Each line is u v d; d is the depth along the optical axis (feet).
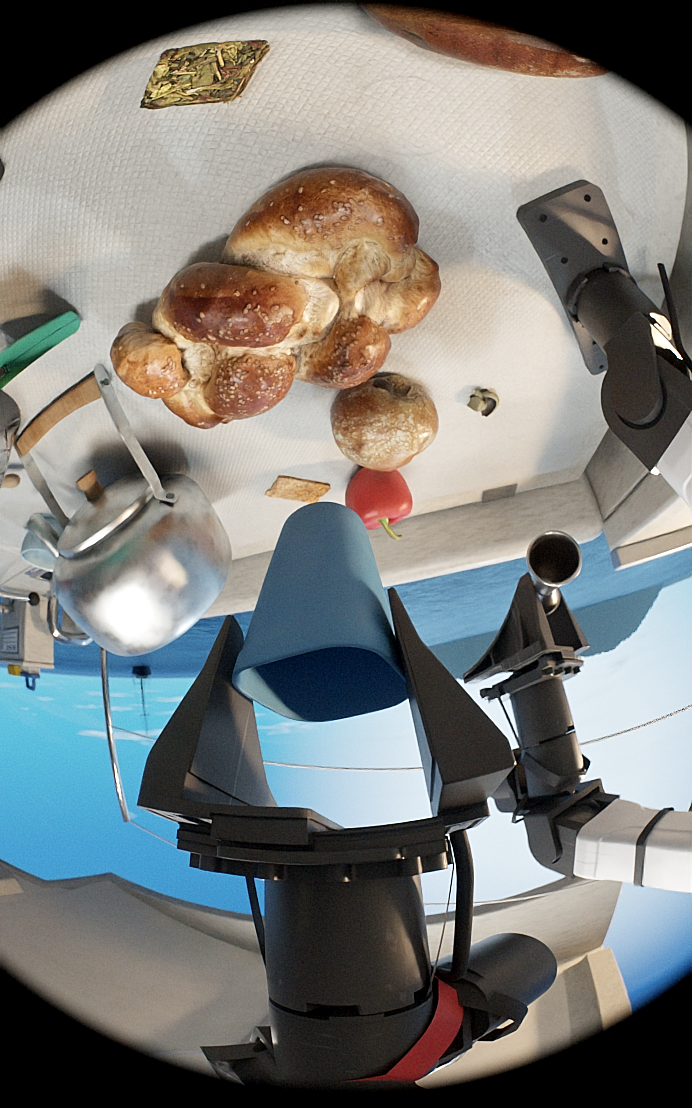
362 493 1.251
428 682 0.316
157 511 0.846
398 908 0.201
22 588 2.222
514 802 0.799
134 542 0.776
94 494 0.847
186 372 0.582
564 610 1.005
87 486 0.824
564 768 0.683
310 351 0.611
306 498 1.506
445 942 1.120
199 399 0.675
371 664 0.521
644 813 0.427
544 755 0.736
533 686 0.864
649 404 0.414
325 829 0.265
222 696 0.376
